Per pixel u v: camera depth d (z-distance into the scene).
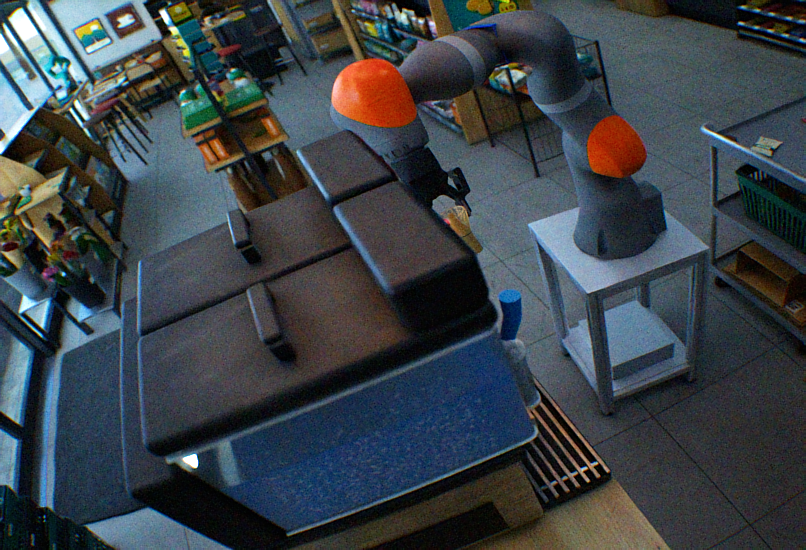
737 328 2.119
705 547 1.496
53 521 1.799
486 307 0.540
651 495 1.713
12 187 3.619
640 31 4.864
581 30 5.228
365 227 0.573
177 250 0.796
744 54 3.988
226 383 0.554
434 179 1.055
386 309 0.573
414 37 3.831
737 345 2.058
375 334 0.550
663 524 1.614
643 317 2.024
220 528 0.638
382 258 0.525
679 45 4.401
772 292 1.989
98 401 2.885
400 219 0.566
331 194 0.649
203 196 4.505
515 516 0.881
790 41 3.850
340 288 0.620
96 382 3.021
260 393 0.531
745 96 3.466
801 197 1.739
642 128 3.473
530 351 2.370
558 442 1.022
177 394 0.561
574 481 0.948
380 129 0.975
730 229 2.556
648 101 3.734
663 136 3.337
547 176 3.334
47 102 5.200
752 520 1.505
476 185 3.468
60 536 1.802
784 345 1.976
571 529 0.917
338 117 1.003
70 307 3.791
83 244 3.524
